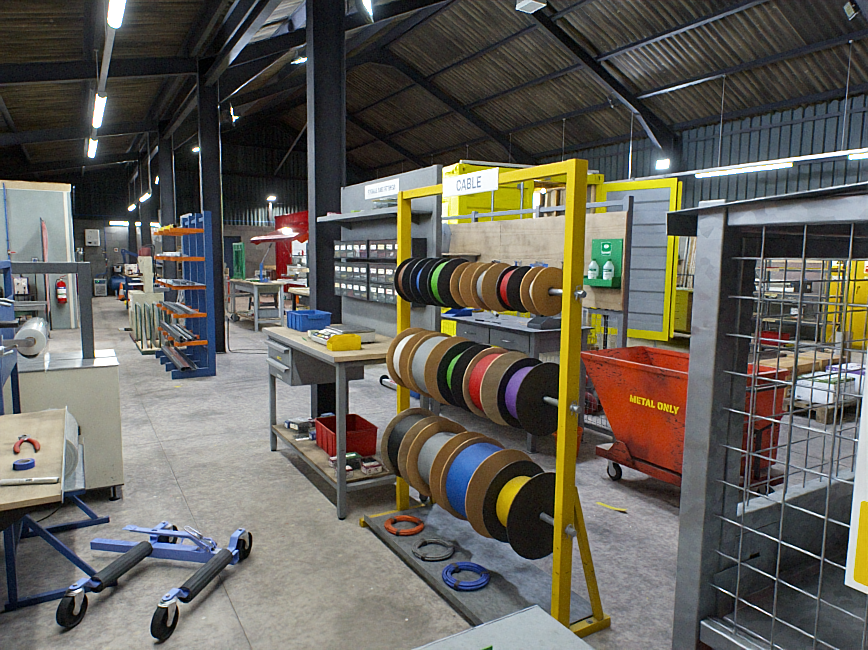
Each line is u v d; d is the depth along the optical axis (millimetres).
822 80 10180
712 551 843
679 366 4108
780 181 11420
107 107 11126
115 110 11460
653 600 2548
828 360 5984
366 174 24089
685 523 851
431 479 2662
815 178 10881
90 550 2920
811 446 4677
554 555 2210
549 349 4508
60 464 1794
